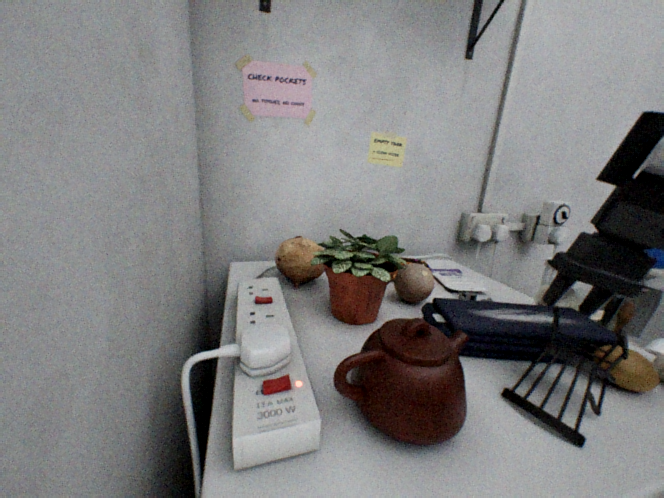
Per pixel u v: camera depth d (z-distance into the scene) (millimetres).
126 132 222
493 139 797
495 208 875
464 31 687
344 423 250
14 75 113
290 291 506
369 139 691
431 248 843
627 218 364
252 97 589
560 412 256
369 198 736
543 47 766
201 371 568
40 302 125
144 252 256
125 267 215
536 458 230
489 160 811
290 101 613
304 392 240
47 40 133
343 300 398
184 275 425
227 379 291
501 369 336
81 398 154
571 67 812
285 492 194
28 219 119
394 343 243
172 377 345
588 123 892
